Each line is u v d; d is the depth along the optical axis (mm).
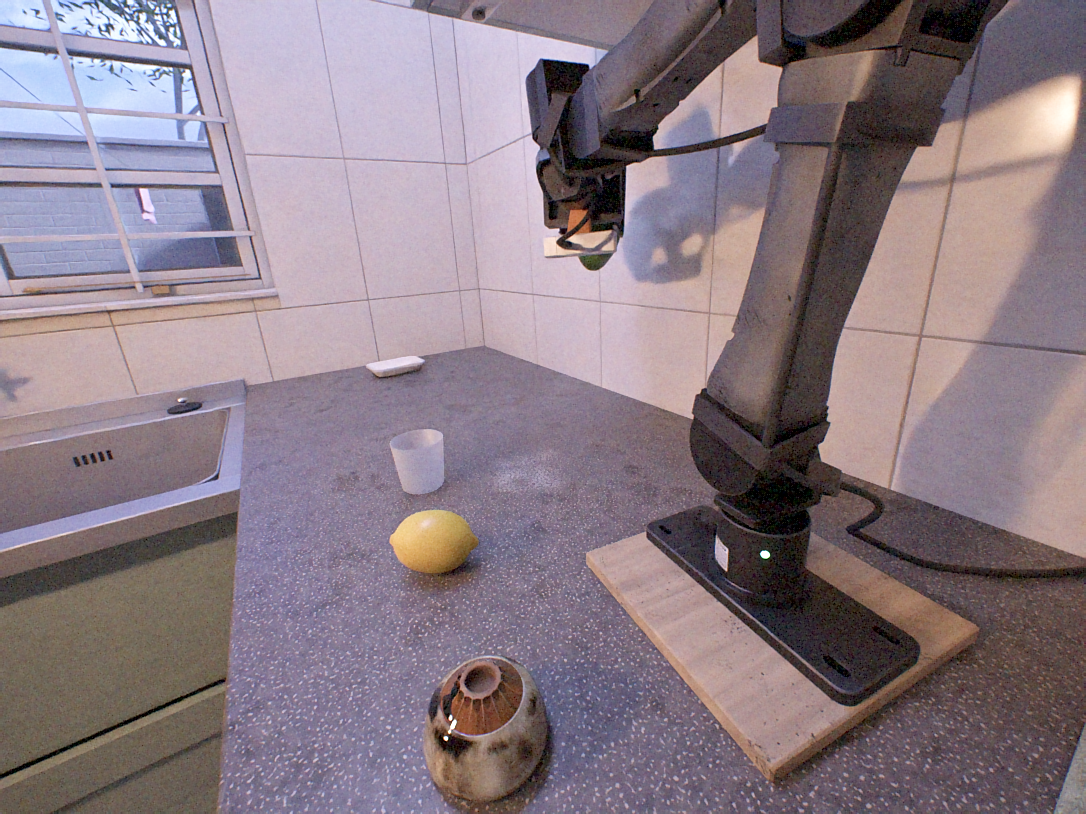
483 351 1274
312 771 250
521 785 238
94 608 586
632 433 668
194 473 965
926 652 284
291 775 248
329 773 248
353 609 363
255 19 921
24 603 548
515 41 908
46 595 557
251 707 288
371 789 240
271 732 272
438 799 234
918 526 424
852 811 219
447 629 339
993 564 372
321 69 997
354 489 553
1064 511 381
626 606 342
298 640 337
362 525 477
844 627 293
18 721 572
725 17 266
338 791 240
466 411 801
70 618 575
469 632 335
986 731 250
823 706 255
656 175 675
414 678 301
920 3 179
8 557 510
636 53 325
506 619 345
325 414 828
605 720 267
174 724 651
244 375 1056
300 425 780
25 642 557
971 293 402
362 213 1107
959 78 381
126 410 947
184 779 684
